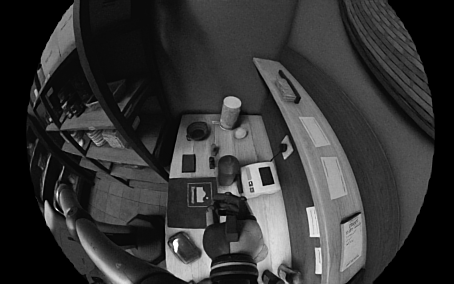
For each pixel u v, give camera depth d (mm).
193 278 267
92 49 123
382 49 65
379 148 128
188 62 572
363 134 177
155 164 590
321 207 156
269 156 696
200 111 862
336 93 257
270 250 382
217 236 127
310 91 373
